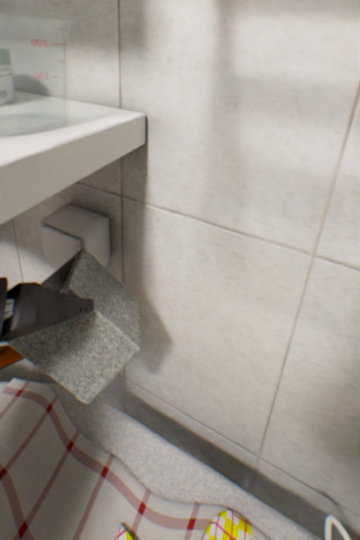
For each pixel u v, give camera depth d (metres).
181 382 0.359
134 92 0.262
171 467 0.293
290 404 0.295
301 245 0.239
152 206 0.294
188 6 0.219
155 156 0.273
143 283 0.334
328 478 0.304
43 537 0.244
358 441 0.273
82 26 0.264
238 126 0.231
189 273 0.300
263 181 0.236
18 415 0.323
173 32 0.230
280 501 0.348
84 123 0.202
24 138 0.157
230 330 0.299
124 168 0.294
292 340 0.271
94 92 0.281
